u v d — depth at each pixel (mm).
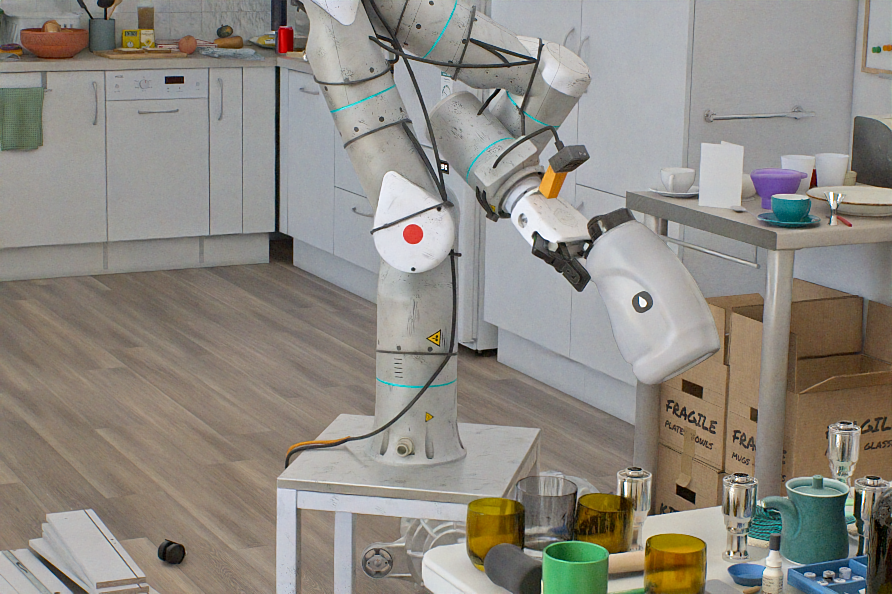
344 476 2896
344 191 7840
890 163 4892
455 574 2585
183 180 8268
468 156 2887
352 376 6631
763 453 4399
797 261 5046
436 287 2930
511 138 2899
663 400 4907
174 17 8711
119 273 8288
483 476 2910
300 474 2901
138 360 6789
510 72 2906
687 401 4812
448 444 2979
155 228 8253
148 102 8133
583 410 6259
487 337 6916
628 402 6116
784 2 5690
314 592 4598
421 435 2957
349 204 7804
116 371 6631
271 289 8026
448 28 2879
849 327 4774
